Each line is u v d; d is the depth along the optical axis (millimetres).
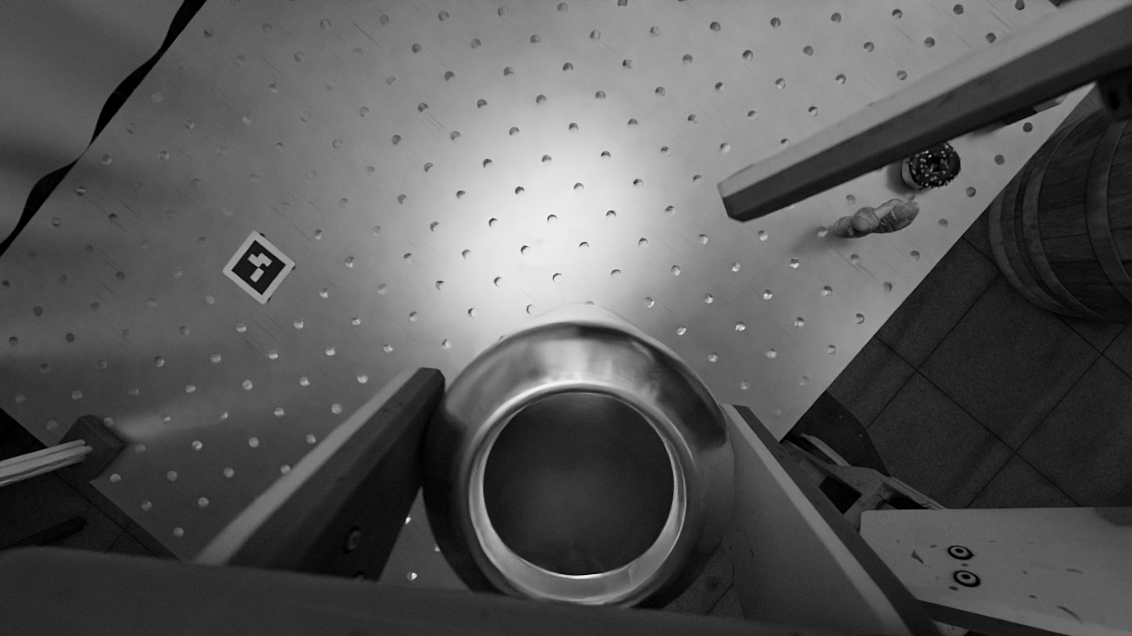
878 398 1206
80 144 479
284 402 491
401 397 78
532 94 478
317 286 487
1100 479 1203
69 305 492
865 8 471
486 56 478
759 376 483
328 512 50
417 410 77
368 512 61
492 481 79
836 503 739
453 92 480
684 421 72
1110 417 1198
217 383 492
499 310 485
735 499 81
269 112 483
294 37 480
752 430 83
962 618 69
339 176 484
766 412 484
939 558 76
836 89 474
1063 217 978
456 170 482
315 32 480
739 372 483
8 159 449
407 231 484
